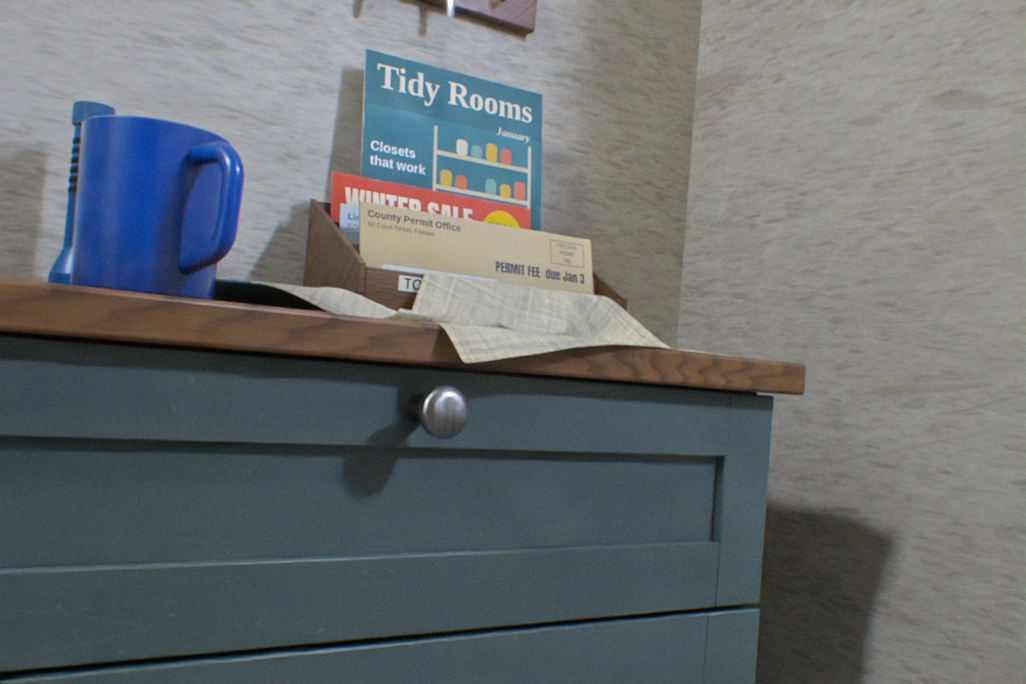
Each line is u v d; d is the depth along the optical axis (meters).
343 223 0.842
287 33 0.901
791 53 1.063
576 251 0.929
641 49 1.137
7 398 0.467
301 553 0.559
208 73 0.862
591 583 0.665
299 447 0.557
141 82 0.831
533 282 0.894
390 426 0.580
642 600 0.691
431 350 0.576
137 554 0.509
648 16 1.142
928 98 0.917
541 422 0.640
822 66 1.026
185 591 0.515
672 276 1.168
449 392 0.560
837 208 0.994
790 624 0.997
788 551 1.007
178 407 0.512
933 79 0.914
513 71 1.039
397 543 0.592
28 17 0.782
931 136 0.911
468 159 0.963
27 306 0.457
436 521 0.607
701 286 1.147
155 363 0.505
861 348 0.955
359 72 0.941
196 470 0.525
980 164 0.868
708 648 0.726
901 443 0.909
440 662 0.600
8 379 0.468
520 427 0.631
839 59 1.008
